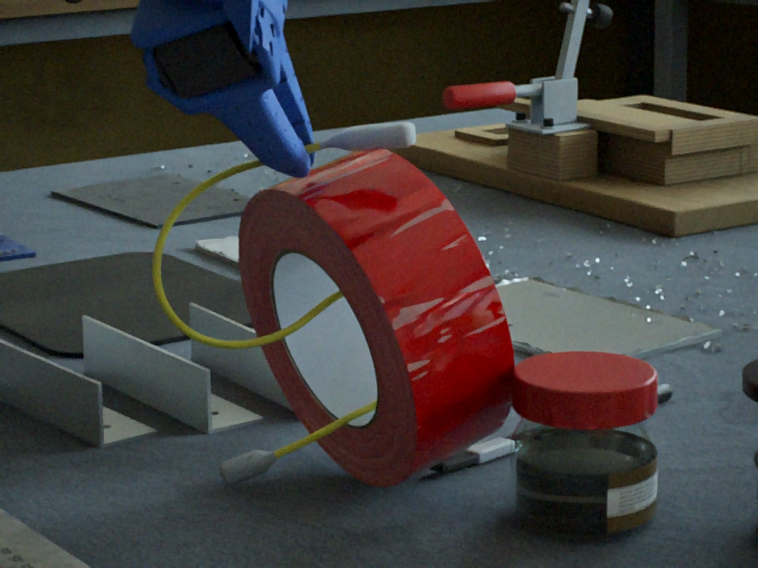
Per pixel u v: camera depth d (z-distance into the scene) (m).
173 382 0.907
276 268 0.816
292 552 0.749
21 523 0.778
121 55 3.507
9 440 0.882
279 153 0.750
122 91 3.522
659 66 3.256
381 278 0.746
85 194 1.404
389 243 0.753
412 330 0.747
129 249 1.247
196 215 1.330
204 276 1.163
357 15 3.784
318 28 3.738
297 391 0.846
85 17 2.737
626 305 1.088
